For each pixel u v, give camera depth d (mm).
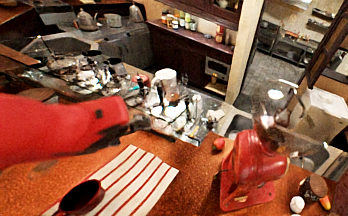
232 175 506
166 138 728
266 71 3598
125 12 2040
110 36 1679
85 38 1484
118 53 1835
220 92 2372
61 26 1494
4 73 685
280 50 4685
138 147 671
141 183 575
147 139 709
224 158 710
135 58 2087
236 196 517
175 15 1972
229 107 1313
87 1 1652
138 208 519
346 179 854
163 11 2062
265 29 4100
